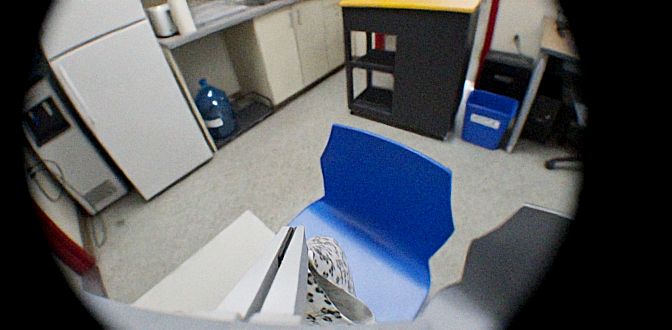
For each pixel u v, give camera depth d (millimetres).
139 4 1210
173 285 460
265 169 1742
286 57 2138
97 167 1525
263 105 2390
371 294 643
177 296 442
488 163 1466
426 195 588
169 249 1335
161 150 1577
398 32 1444
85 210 1658
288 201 1493
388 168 657
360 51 2806
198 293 444
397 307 596
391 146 624
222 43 2292
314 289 153
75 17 1015
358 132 674
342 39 2601
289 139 1971
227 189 1646
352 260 735
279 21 1958
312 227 830
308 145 1877
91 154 1475
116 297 1120
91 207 1561
